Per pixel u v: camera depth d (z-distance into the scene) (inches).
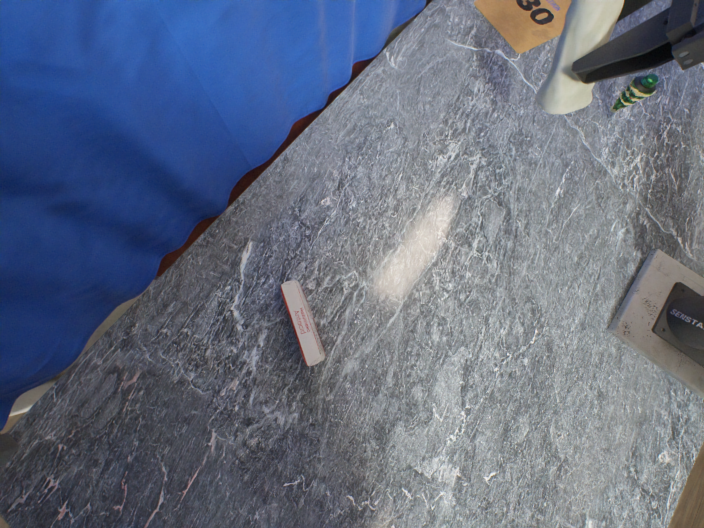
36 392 15.69
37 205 8.71
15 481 12.46
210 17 9.04
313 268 15.05
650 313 14.31
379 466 12.85
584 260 15.42
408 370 13.88
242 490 12.53
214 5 8.93
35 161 7.79
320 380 13.70
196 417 13.21
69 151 8.43
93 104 7.79
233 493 12.50
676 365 13.71
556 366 14.05
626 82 18.45
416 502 12.54
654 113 17.88
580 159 16.97
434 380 13.79
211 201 14.35
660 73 18.68
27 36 6.06
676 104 18.09
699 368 13.70
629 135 17.45
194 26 8.89
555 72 11.73
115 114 8.35
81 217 10.00
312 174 16.41
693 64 8.21
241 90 11.85
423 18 19.49
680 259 15.53
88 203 9.68
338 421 13.27
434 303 14.70
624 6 10.28
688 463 13.10
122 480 12.54
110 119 8.36
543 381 13.87
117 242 12.04
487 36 19.19
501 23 19.43
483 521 12.41
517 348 14.23
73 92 7.33
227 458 12.82
